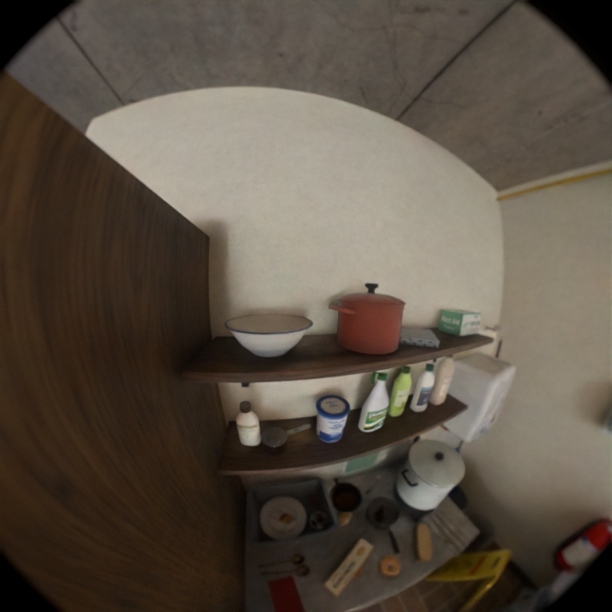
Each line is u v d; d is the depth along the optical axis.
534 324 0.547
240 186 0.428
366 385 0.620
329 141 0.445
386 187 0.510
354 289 0.545
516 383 0.623
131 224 0.140
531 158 0.277
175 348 0.264
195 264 0.349
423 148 0.509
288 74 0.303
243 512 0.467
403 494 0.491
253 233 0.461
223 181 0.415
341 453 0.415
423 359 0.359
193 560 0.103
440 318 0.584
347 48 0.188
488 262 0.693
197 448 0.279
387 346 0.365
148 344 0.188
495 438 0.661
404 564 0.218
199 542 0.145
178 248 0.266
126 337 0.146
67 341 0.070
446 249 0.604
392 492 0.573
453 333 0.517
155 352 0.203
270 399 0.553
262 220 0.460
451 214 0.586
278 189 0.451
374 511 0.487
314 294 0.523
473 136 0.375
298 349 0.406
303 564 0.281
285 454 0.414
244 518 0.454
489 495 0.502
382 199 0.514
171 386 0.235
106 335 0.116
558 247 0.358
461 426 0.555
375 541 0.346
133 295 0.160
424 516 0.378
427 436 0.797
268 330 0.467
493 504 0.435
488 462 0.639
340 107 0.420
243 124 0.383
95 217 0.088
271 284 0.495
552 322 0.432
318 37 0.160
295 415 0.583
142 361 0.172
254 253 0.472
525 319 0.609
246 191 0.435
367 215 0.514
